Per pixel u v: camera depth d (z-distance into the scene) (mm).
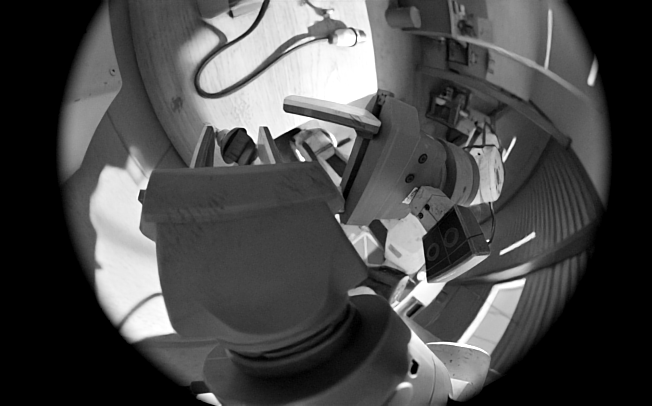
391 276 283
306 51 306
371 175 87
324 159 741
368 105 112
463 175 90
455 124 2603
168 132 168
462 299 1982
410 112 78
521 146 2429
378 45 1377
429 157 87
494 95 1012
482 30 1277
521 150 2463
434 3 727
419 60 2013
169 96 140
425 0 781
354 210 104
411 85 2186
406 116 76
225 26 153
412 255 284
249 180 51
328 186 68
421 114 2991
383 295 250
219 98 230
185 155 222
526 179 2210
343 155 690
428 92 2787
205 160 57
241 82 254
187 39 108
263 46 239
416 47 1796
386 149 78
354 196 108
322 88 391
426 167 91
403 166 86
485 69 2032
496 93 963
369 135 95
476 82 1209
